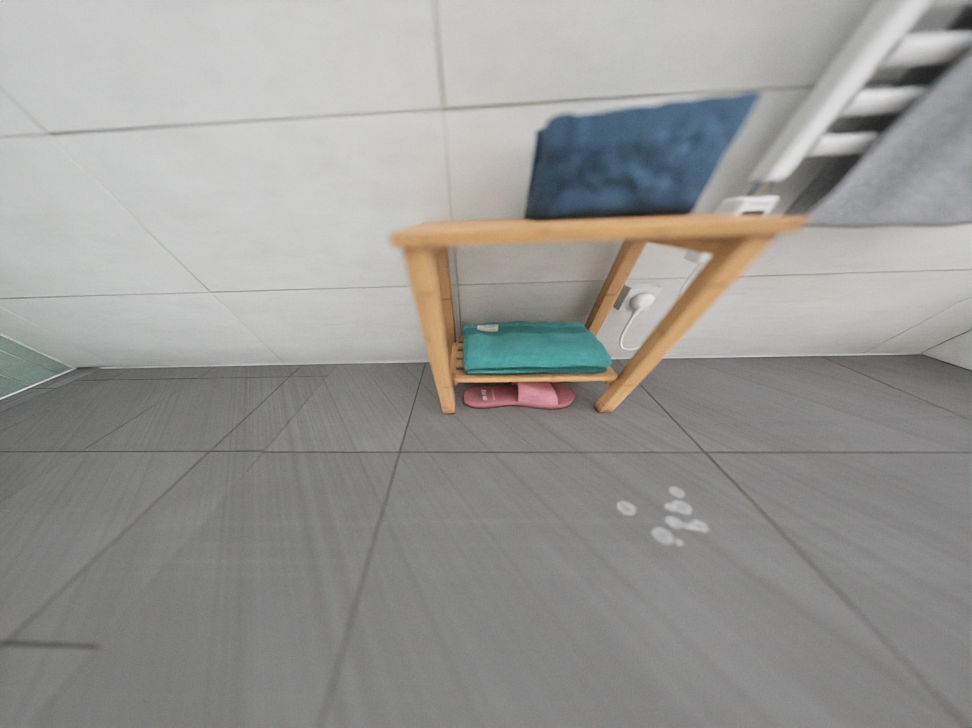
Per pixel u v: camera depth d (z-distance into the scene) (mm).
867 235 439
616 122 247
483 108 321
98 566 333
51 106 325
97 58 292
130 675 252
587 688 234
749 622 267
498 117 327
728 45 279
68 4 264
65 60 294
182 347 713
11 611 298
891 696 224
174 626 281
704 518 354
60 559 342
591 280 520
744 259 256
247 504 397
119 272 521
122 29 276
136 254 488
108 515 391
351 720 224
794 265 486
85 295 570
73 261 502
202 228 446
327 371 722
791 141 295
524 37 276
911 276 501
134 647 268
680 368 669
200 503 401
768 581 294
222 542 352
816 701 224
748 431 482
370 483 420
